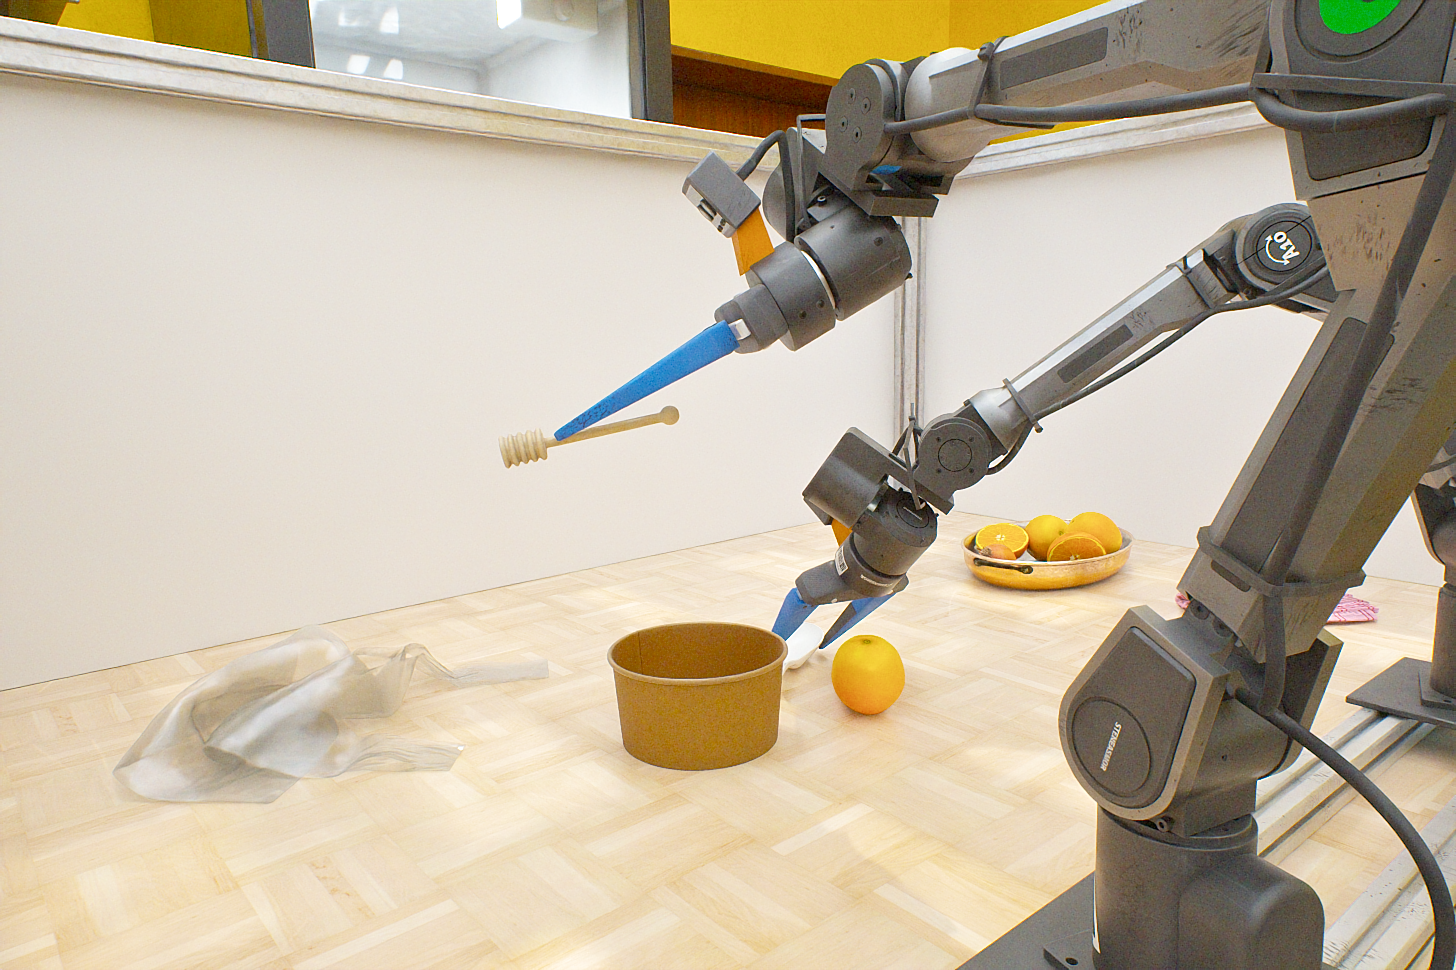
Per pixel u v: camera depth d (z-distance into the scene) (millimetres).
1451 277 301
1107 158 1459
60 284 956
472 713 870
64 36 907
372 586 1185
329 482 1138
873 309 1715
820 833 651
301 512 1122
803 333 578
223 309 1047
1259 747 409
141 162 987
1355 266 321
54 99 939
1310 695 408
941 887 588
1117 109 381
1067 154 1464
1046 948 466
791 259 569
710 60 2092
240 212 1048
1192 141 1365
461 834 662
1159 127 1366
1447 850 579
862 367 1714
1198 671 372
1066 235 1523
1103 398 1509
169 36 1537
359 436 1154
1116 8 397
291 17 1186
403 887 602
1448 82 283
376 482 1174
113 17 1613
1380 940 489
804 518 1661
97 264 973
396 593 1205
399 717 866
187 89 972
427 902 585
